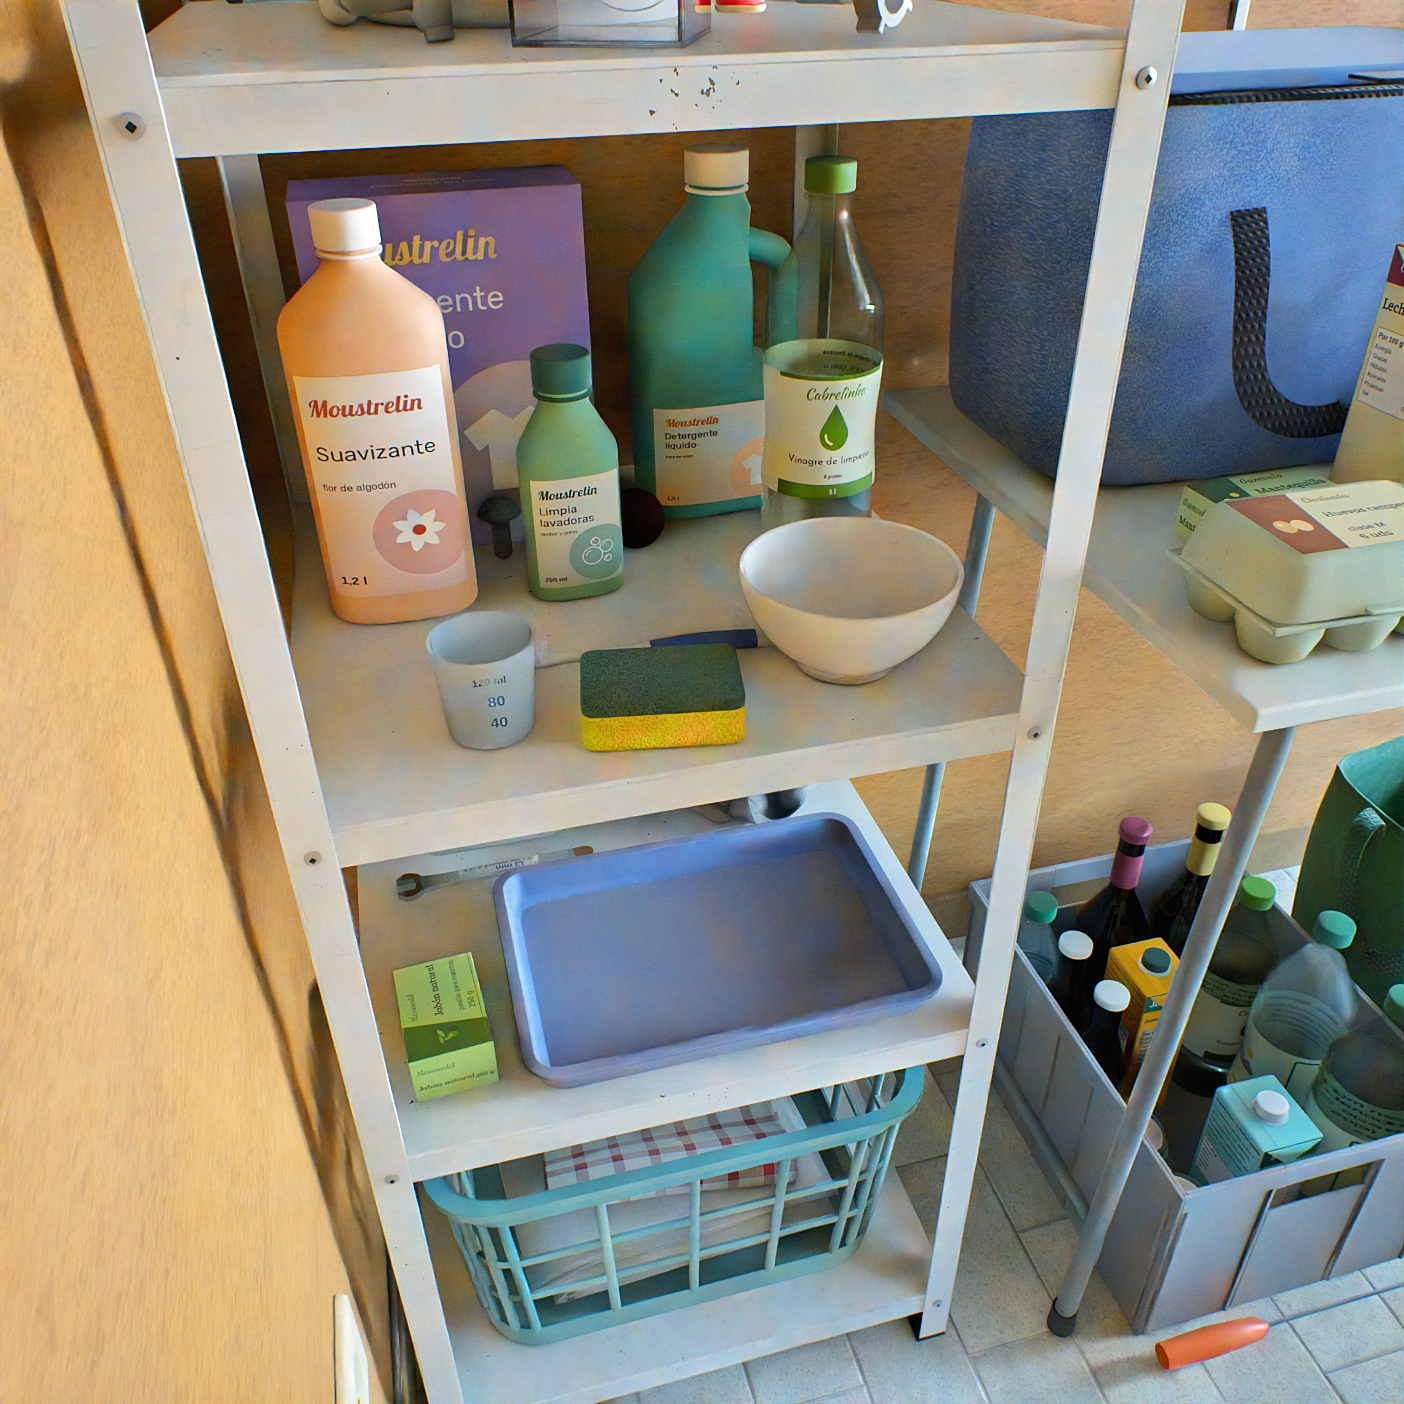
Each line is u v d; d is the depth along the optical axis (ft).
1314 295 2.749
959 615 2.734
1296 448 2.993
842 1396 3.533
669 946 3.136
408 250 2.639
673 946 3.136
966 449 3.213
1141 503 2.918
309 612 2.774
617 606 2.783
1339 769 4.475
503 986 3.039
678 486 3.104
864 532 2.648
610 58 1.599
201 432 1.704
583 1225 3.584
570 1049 2.858
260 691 1.940
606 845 3.489
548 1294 3.243
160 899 1.655
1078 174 2.609
